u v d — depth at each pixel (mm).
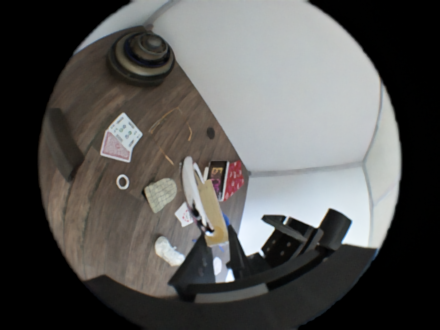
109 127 205
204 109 556
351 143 426
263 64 346
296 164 763
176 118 408
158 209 307
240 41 286
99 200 170
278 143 666
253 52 314
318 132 501
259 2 99
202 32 270
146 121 305
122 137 241
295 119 502
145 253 239
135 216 250
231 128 674
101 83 155
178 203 387
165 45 243
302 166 760
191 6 146
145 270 213
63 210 63
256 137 679
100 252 121
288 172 826
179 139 417
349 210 413
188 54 364
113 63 145
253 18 182
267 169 903
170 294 235
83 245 83
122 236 199
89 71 100
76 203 108
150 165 314
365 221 257
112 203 201
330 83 273
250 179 996
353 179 487
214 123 621
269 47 276
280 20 152
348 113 317
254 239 695
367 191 347
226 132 709
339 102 311
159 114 345
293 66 304
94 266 77
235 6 143
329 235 115
